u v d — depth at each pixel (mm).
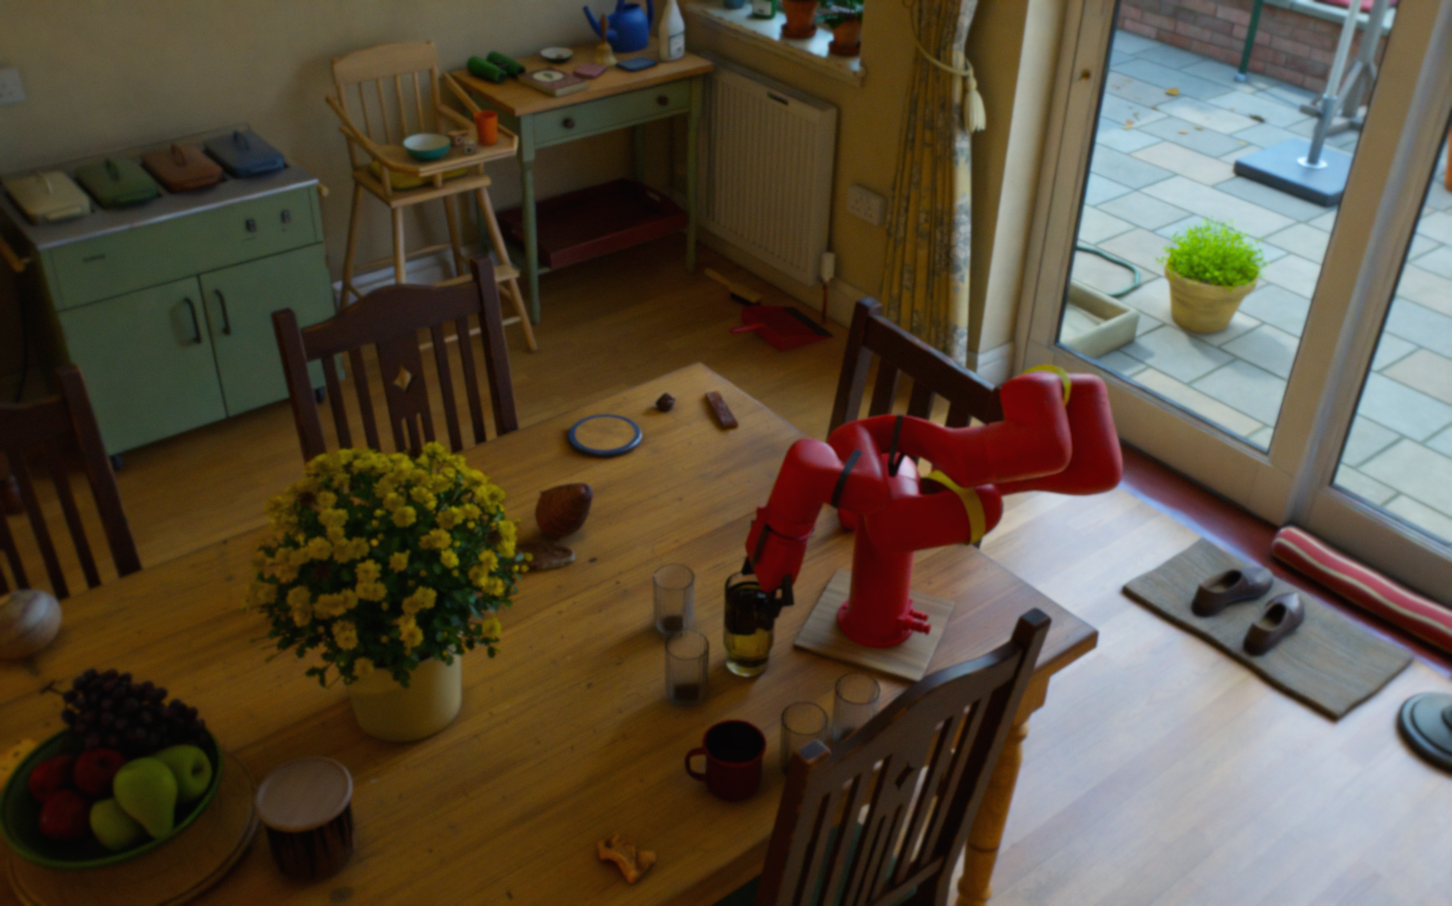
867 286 4532
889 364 2644
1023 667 1781
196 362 3760
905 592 2161
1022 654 1768
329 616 1738
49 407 2175
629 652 2169
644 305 4747
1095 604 3483
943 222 3959
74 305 3481
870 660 2157
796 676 2135
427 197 4074
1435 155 3176
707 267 5006
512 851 1838
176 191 3643
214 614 2214
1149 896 2736
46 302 3512
